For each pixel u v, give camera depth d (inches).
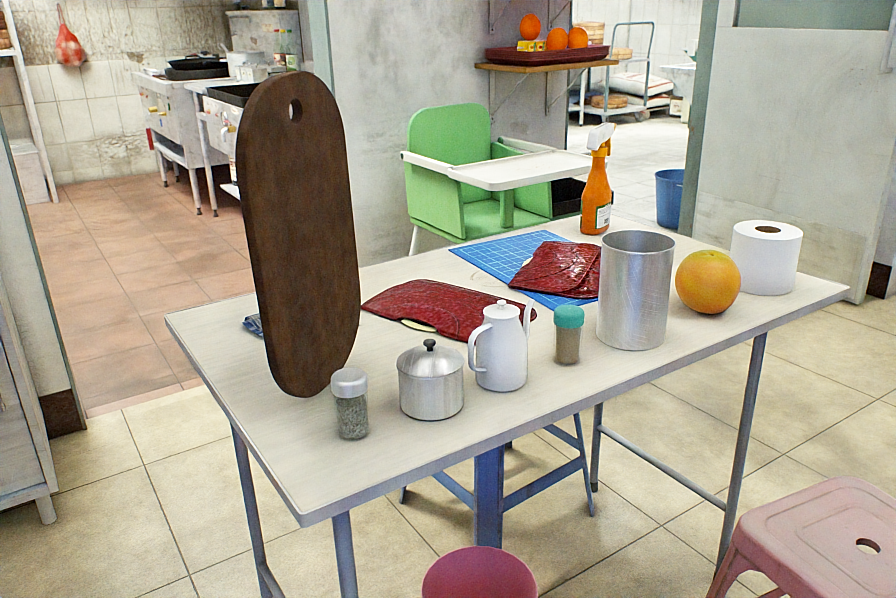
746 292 46.32
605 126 56.13
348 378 30.94
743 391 88.61
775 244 44.40
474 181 71.64
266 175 29.27
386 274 51.26
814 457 75.69
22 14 185.34
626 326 38.75
